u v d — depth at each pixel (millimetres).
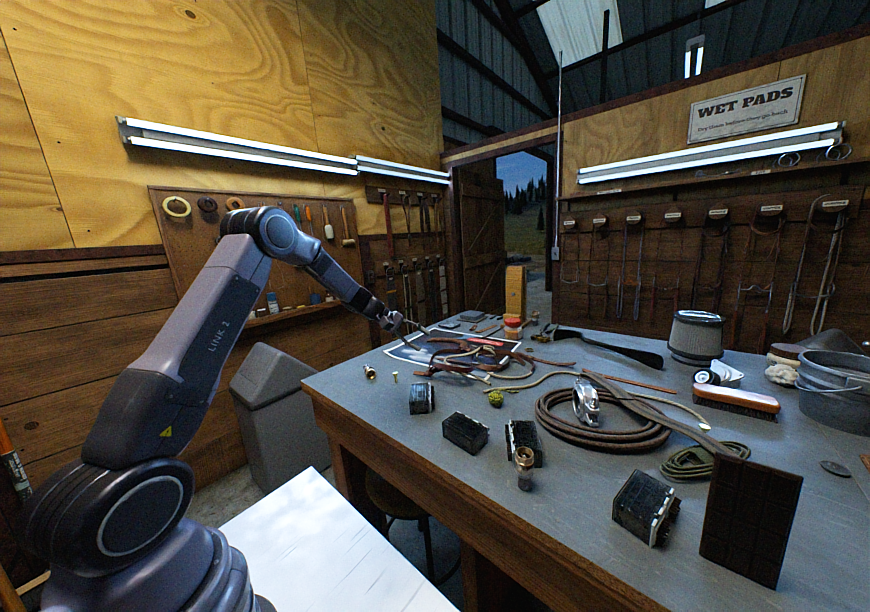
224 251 396
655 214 1971
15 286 1146
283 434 1541
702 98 1730
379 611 453
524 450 517
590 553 406
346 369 1037
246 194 1695
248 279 398
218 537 368
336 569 515
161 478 289
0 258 1113
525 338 1225
